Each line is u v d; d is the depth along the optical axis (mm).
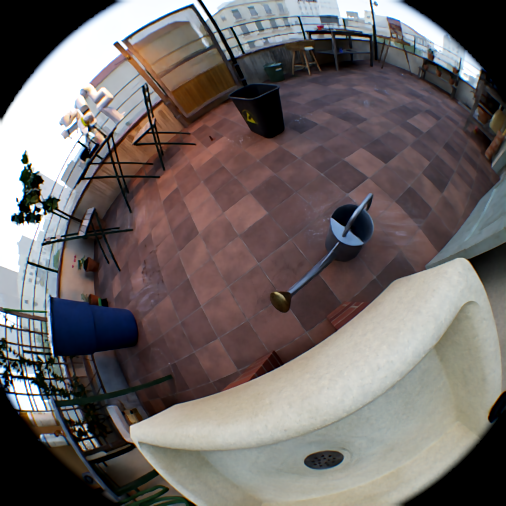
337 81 1138
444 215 540
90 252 1591
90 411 401
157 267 1041
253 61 1200
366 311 185
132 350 941
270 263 799
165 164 1454
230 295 817
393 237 638
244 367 692
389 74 994
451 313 60
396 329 88
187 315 863
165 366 817
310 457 115
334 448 113
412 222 615
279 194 891
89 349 534
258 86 811
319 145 911
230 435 84
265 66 1216
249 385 196
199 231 995
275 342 687
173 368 796
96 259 1546
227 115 1395
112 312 831
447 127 569
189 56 793
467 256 259
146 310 980
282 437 73
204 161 1210
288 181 898
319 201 807
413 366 62
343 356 117
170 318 895
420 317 77
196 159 1262
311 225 787
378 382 69
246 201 945
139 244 1197
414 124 713
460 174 503
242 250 864
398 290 150
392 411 110
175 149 1496
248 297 786
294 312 702
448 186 546
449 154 556
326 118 972
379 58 1173
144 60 568
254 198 936
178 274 959
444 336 94
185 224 1056
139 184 1556
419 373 116
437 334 62
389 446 76
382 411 116
